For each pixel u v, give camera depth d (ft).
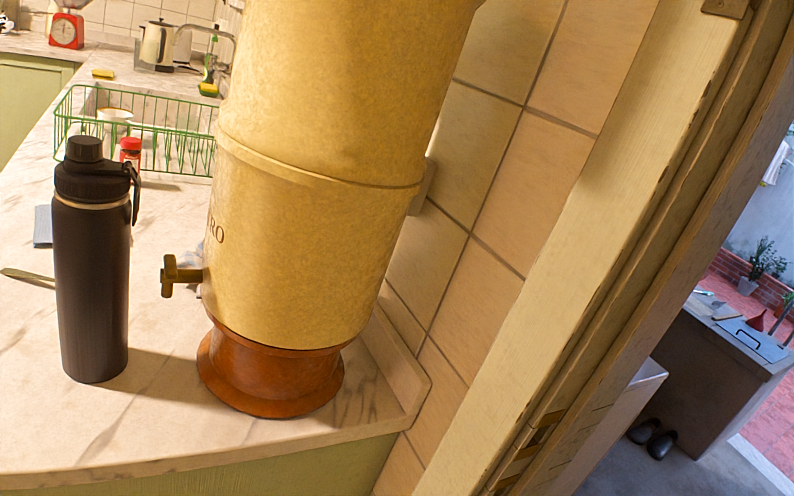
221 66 5.161
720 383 6.446
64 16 5.995
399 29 1.048
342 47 1.043
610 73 1.180
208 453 1.432
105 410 1.421
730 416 6.266
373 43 1.047
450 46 1.175
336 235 1.282
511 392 1.378
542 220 1.375
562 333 1.226
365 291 1.494
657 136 1.008
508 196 1.502
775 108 0.969
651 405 7.409
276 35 1.067
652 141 1.019
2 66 5.653
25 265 1.891
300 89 1.092
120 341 1.504
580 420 1.425
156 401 1.530
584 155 1.251
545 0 1.378
